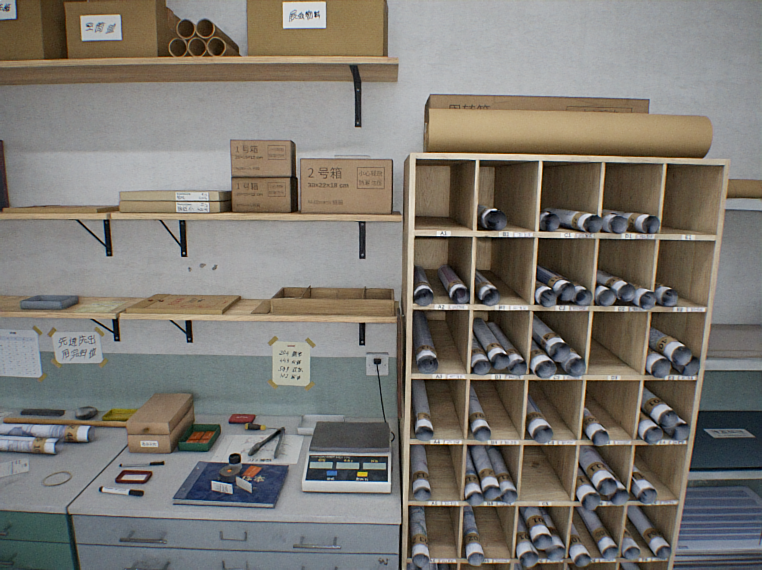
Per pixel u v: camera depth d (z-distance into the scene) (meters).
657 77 1.882
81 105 1.918
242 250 2.019
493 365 1.477
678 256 1.584
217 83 1.901
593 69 1.880
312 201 1.741
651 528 1.646
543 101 1.654
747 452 1.775
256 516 1.496
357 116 1.895
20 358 2.109
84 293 2.058
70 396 2.143
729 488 2.152
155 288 2.051
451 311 1.858
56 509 1.500
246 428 2.000
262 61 1.600
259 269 2.033
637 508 1.757
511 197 1.675
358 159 1.711
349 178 1.723
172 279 2.044
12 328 2.089
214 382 2.125
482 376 1.476
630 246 1.553
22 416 2.077
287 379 2.115
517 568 1.747
